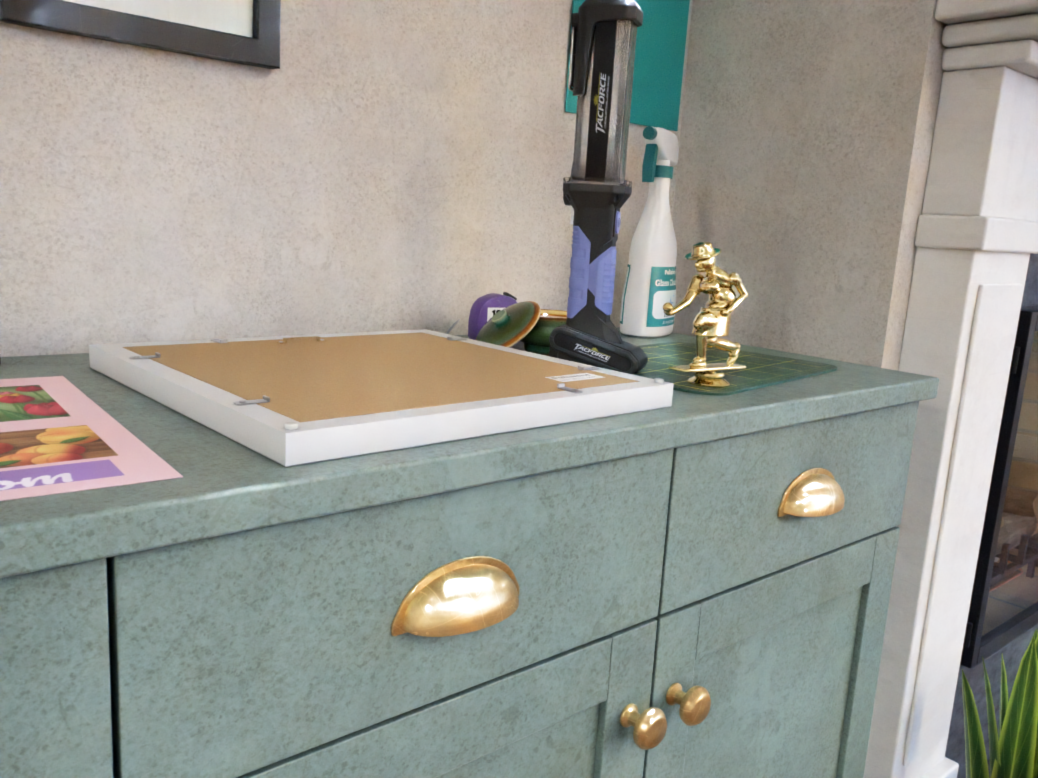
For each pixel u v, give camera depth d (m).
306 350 0.767
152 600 0.439
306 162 0.929
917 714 1.190
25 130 0.757
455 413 0.562
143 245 0.838
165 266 0.855
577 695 0.676
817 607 0.924
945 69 1.052
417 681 0.565
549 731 0.674
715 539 0.760
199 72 0.842
